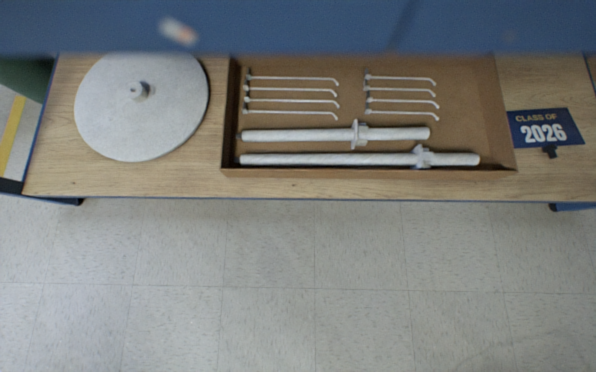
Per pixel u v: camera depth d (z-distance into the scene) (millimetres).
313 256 804
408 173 600
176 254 815
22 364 748
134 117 685
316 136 642
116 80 715
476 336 740
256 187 656
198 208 849
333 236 818
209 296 782
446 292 771
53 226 845
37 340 763
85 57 765
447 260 793
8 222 851
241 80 730
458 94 704
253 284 788
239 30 134
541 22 126
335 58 703
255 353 742
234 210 845
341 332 750
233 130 692
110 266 810
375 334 747
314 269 795
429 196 641
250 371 731
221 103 718
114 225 841
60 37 140
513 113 686
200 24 131
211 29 134
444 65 724
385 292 774
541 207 826
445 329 746
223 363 737
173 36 138
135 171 674
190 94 700
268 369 731
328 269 794
